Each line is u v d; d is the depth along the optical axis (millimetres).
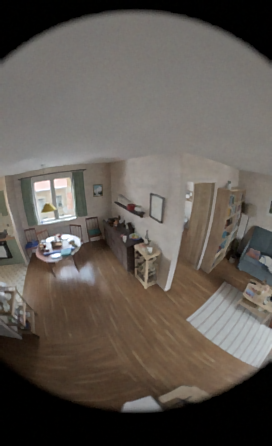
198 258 2636
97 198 3841
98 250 3616
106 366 723
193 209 2750
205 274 2507
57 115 346
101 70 155
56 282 2237
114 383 420
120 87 242
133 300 2026
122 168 3030
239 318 1141
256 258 1998
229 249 3126
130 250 2480
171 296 2065
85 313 1649
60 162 2098
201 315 1515
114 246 3127
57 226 3406
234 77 99
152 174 2060
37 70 77
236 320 1133
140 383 440
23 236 2735
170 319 1570
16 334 590
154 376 558
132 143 1080
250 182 2511
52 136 583
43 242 2389
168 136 795
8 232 2272
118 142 1019
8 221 2494
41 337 884
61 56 69
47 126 419
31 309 1224
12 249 2276
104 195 3929
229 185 2023
